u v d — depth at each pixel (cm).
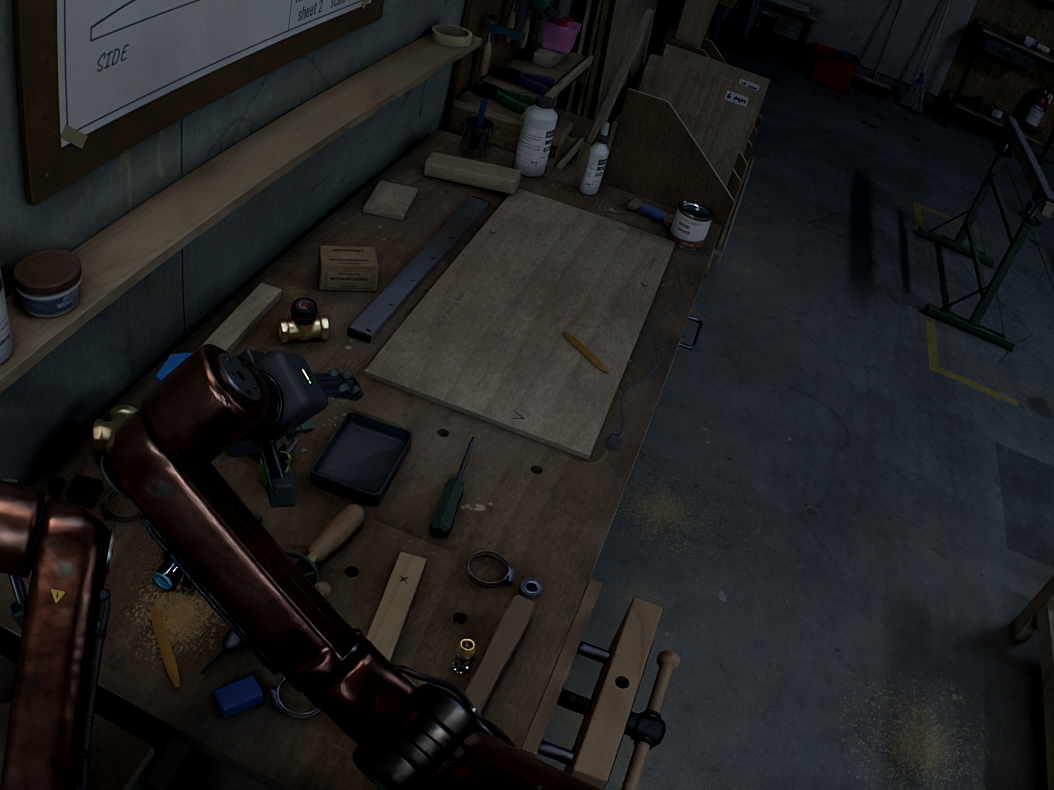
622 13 334.9
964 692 222.8
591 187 216.1
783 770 195.5
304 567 114.4
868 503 275.4
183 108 120.7
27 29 84.1
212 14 117.0
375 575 119.1
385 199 193.5
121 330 130.0
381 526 125.9
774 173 465.6
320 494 127.8
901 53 644.3
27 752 56.8
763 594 237.4
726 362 317.8
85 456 122.3
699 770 192.0
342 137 181.2
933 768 201.9
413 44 193.2
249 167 135.9
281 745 96.9
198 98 123.3
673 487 262.6
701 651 218.6
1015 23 597.3
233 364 67.8
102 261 109.9
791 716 208.0
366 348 155.1
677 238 206.5
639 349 172.2
